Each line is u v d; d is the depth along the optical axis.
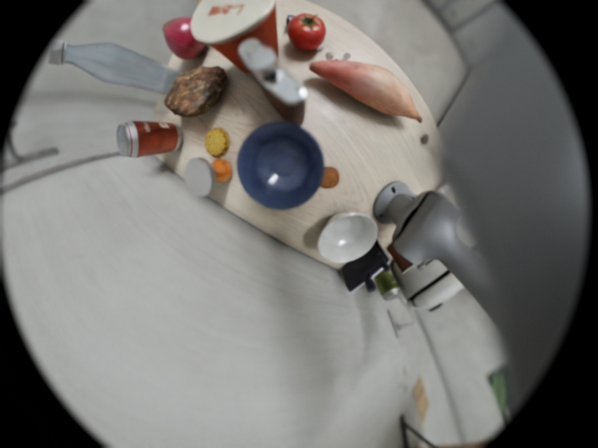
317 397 0.056
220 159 0.170
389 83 0.069
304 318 0.166
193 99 0.091
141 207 0.106
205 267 0.138
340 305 0.232
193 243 0.148
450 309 0.267
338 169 0.192
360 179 0.197
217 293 0.123
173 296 0.082
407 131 0.135
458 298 0.256
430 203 0.104
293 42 0.068
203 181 0.133
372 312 0.267
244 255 0.199
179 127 0.146
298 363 0.096
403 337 0.226
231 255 0.182
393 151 0.160
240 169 0.145
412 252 0.123
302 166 0.177
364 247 0.213
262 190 0.178
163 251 0.105
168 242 0.118
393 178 0.187
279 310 0.157
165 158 0.181
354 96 0.108
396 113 0.103
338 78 0.089
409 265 0.192
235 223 0.240
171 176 0.190
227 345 0.080
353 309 0.241
